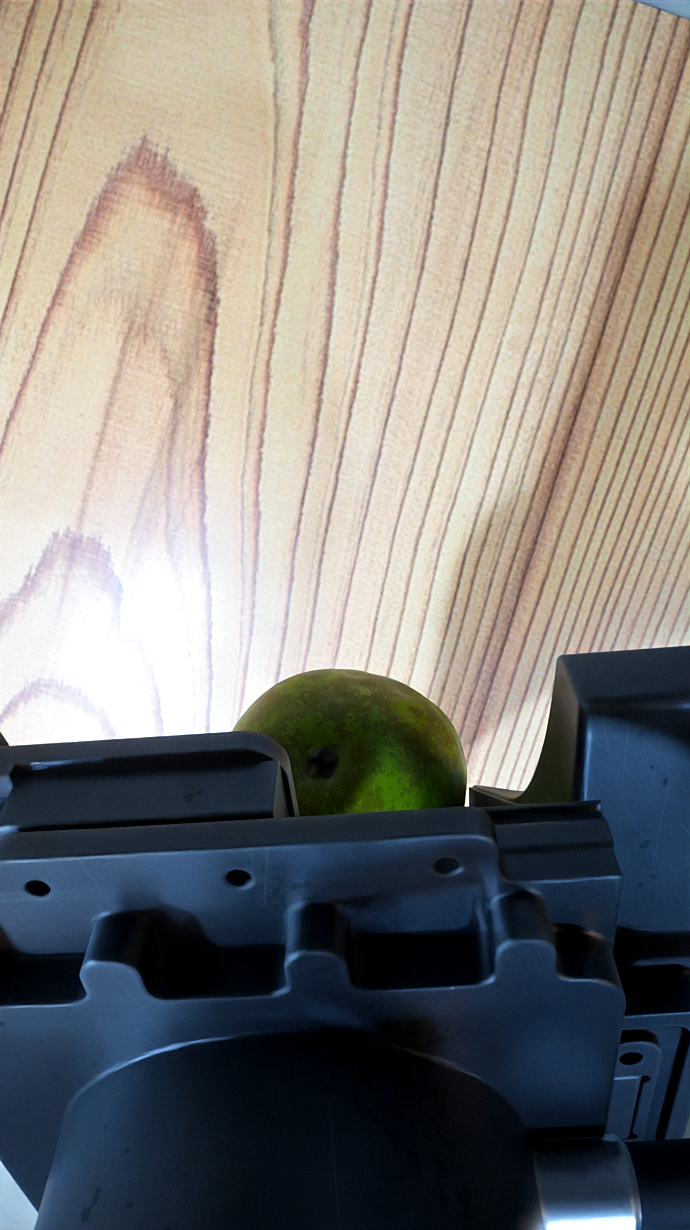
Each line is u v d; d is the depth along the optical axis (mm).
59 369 292
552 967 78
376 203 270
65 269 285
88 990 80
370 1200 72
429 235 271
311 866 79
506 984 80
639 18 251
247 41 264
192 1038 85
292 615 303
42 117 275
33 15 268
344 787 174
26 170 279
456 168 266
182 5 263
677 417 276
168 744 90
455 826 77
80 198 279
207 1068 82
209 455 294
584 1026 84
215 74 267
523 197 266
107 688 317
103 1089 87
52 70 271
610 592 290
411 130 265
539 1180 91
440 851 77
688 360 271
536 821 87
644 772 96
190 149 272
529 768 307
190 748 89
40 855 78
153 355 288
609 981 80
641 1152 94
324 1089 80
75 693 318
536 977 79
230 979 83
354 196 271
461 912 82
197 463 295
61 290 286
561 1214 90
